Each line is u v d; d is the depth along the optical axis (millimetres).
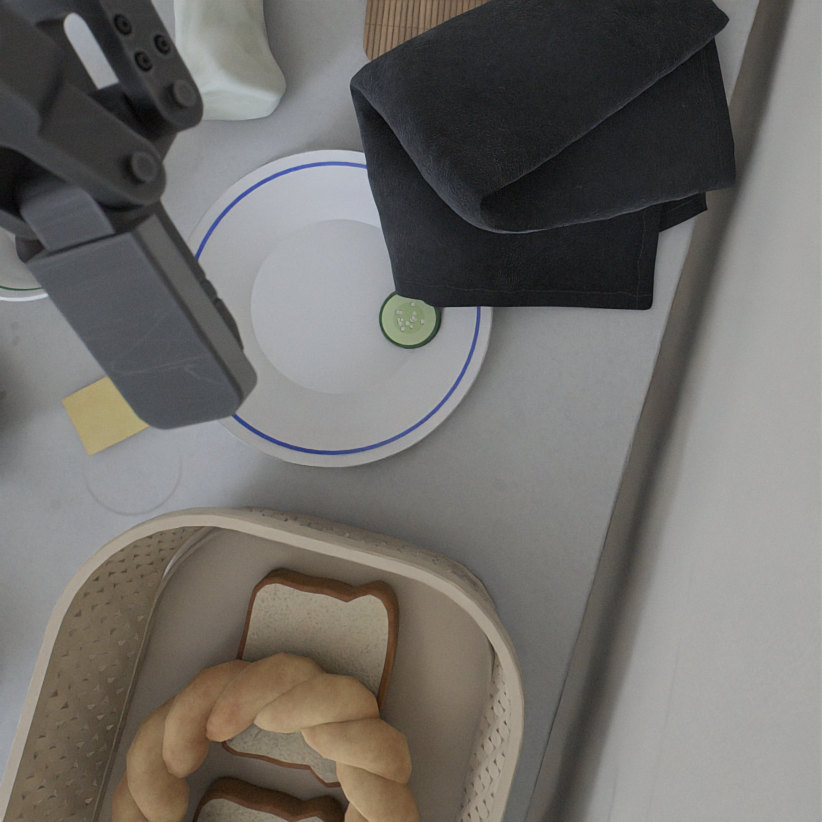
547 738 461
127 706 454
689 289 577
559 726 597
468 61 429
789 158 372
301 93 472
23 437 465
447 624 459
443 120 419
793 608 211
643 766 318
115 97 144
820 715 178
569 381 467
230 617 459
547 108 433
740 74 640
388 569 389
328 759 442
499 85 430
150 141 147
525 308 468
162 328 142
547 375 467
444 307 441
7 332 467
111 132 133
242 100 443
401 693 458
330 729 415
